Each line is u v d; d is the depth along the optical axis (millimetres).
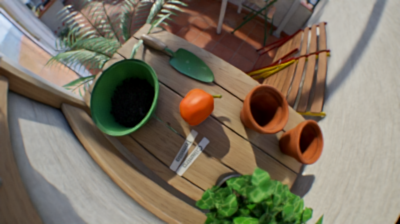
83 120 282
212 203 175
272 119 283
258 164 309
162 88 361
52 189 82
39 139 118
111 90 331
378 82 136
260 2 1071
